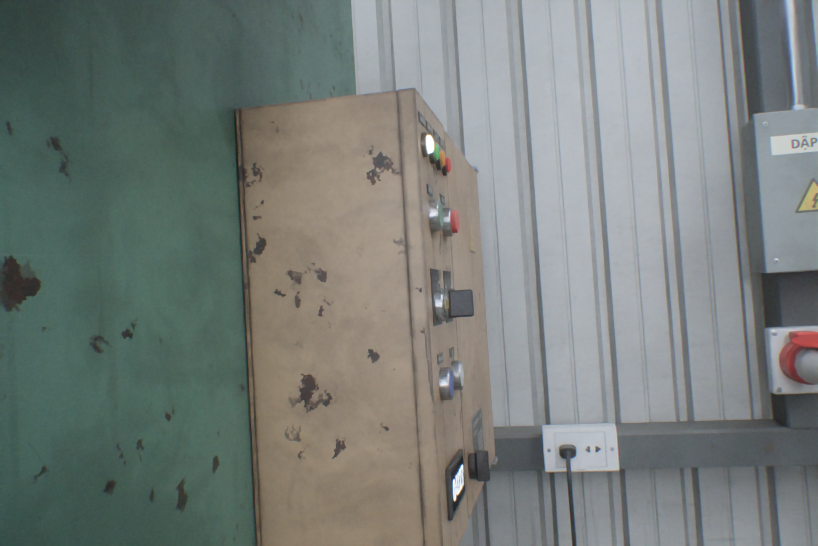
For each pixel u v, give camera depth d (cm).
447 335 77.2
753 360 141.9
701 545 141.4
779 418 134.4
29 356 42.3
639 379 144.0
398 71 155.1
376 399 68.1
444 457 70.5
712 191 142.7
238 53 73.7
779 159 121.9
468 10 152.8
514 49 152.6
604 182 146.5
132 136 54.2
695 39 144.4
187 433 59.0
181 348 59.0
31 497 41.7
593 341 145.8
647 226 144.7
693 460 132.2
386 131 68.8
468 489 84.3
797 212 121.1
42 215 44.2
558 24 149.3
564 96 148.6
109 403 49.3
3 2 42.2
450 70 154.9
